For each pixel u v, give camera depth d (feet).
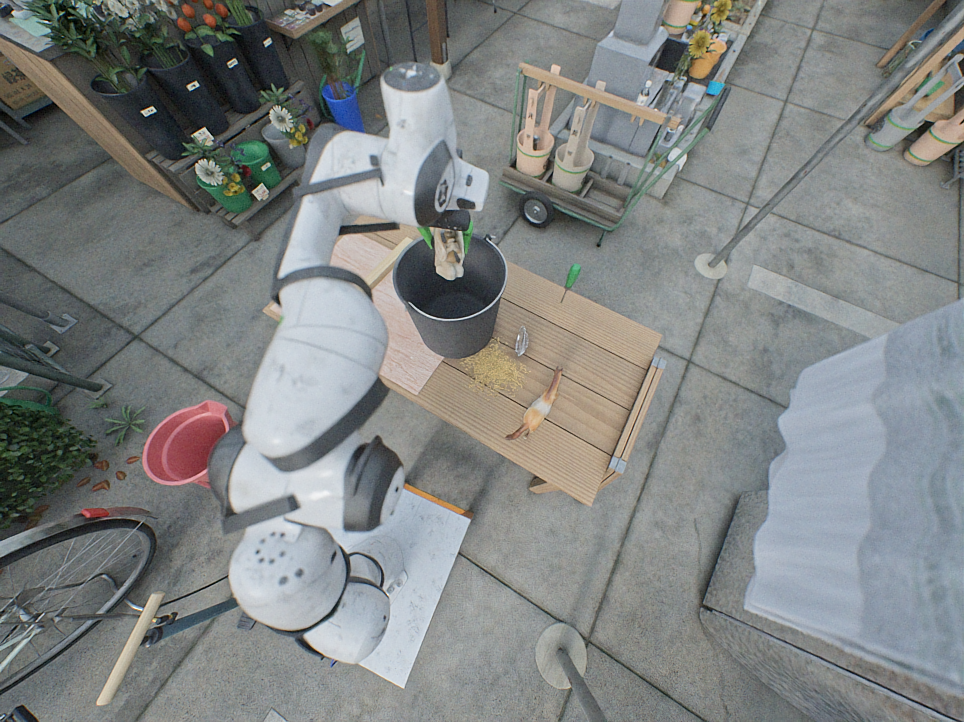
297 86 7.075
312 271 1.108
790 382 6.156
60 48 4.842
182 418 4.663
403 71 1.282
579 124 5.556
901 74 3.984
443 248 2.242
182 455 4.814
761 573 1.186
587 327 3.584
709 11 9.685
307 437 0.982
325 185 1.272
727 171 8.457
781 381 6.158
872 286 7.123
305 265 1.146
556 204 6.918
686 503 5.250
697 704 4.291
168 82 5.500
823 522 1.079
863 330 6.668
